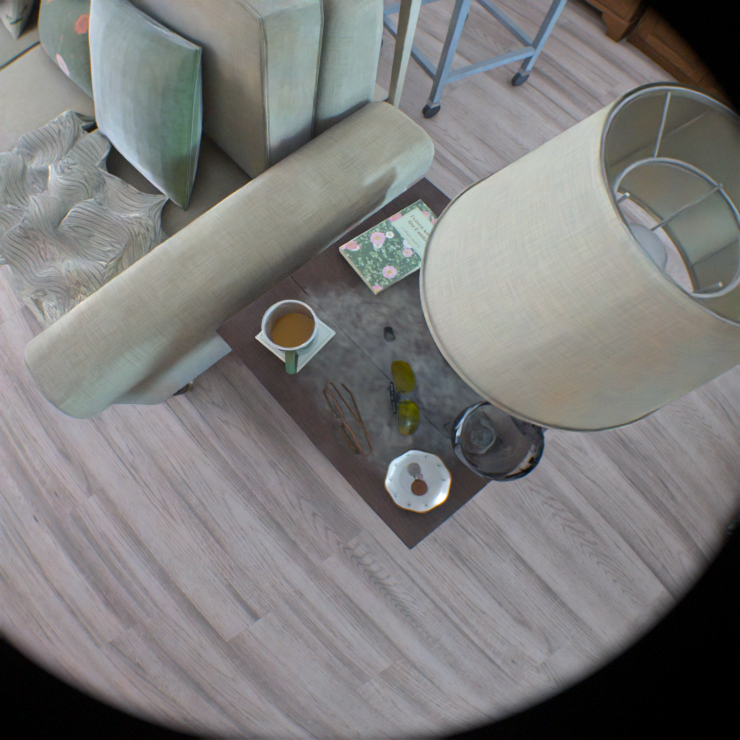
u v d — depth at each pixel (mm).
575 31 1667
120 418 1299
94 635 1122
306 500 1218
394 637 1105
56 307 927
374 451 654
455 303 347
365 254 719
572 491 1192
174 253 760
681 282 1347
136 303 736
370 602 1135
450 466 644
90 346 717
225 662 1098
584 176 218
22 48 1189
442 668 1073
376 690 1062
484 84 1587
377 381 682
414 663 1081
